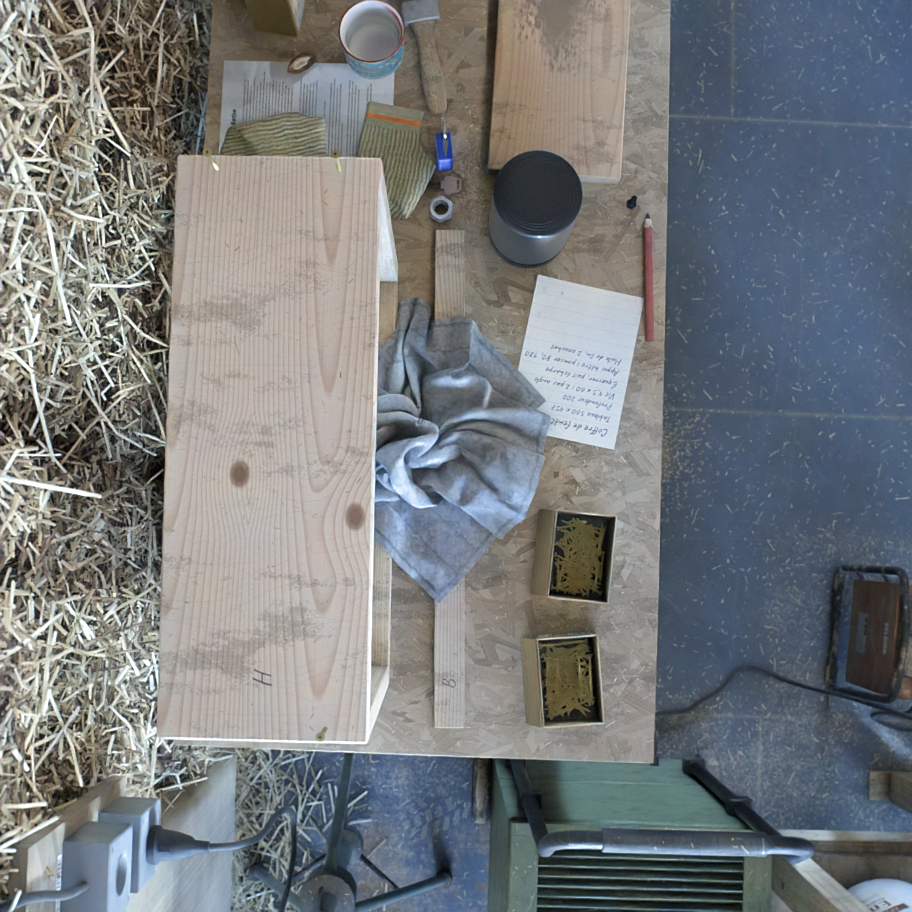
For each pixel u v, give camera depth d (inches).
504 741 60.68
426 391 61.05
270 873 88.95
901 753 89.57
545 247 58.13
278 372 43.93
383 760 89.57
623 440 61.80
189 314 44.09
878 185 92.78
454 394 61.08
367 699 43.10
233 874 88.32
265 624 43.26
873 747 89.61
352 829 81.34
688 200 92.68
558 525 60.68
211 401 43.86
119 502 57.87
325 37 63.38
